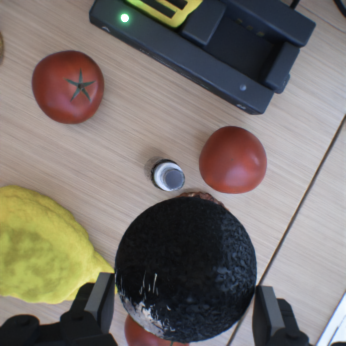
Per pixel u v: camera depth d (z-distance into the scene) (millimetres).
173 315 209
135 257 218
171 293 204
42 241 428
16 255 417
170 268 205
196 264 203
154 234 217
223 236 214
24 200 437
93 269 470
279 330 193
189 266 203
